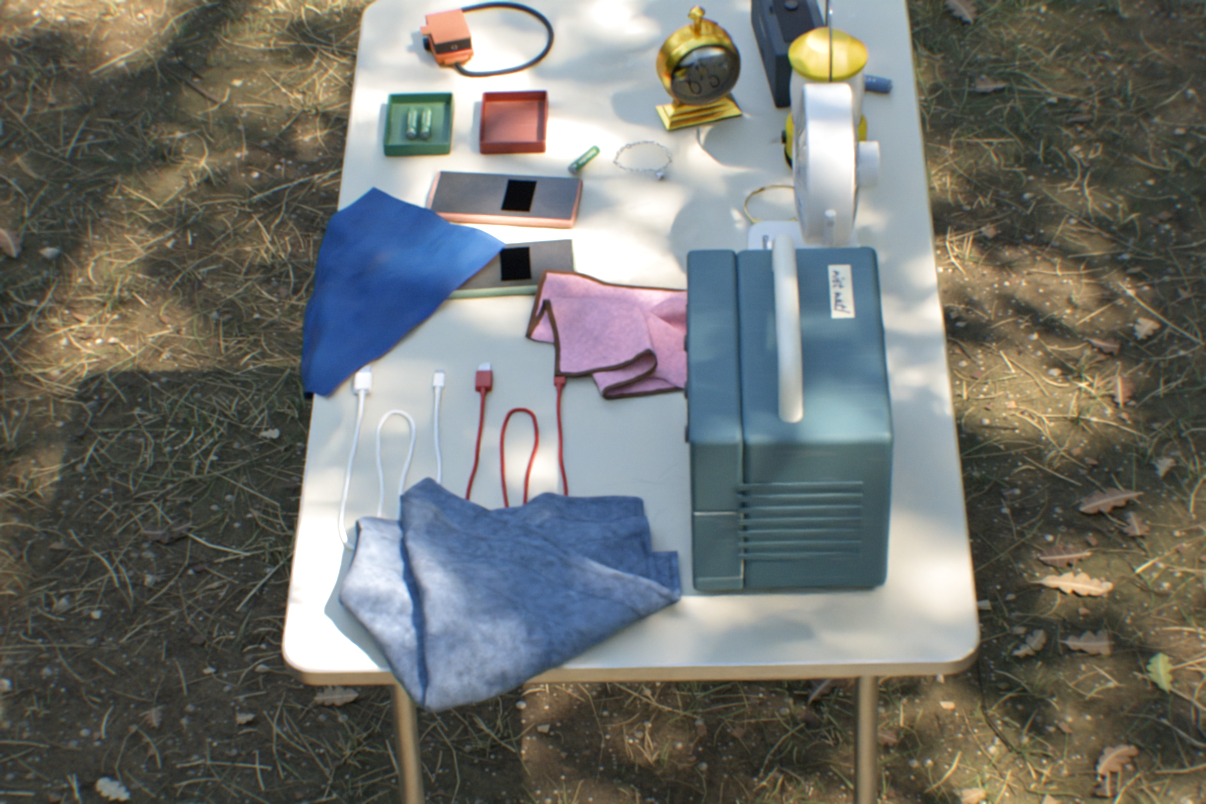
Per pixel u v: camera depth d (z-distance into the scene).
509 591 2.424
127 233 3.970
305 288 3.869
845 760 3.225
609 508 2.531
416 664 2.386
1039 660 3.325
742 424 2.344
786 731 3.259
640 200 2.859
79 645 3.399
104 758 3.266
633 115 2.963
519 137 2.940
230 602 3.443
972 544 3.466
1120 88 4.127
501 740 3.267
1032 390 3.663
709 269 2.483
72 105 4.191
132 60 4.269
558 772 3.228
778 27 2.948
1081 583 3.403
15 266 3.927
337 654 2.424
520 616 2.409
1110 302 3.783
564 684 3.325
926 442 2.587
